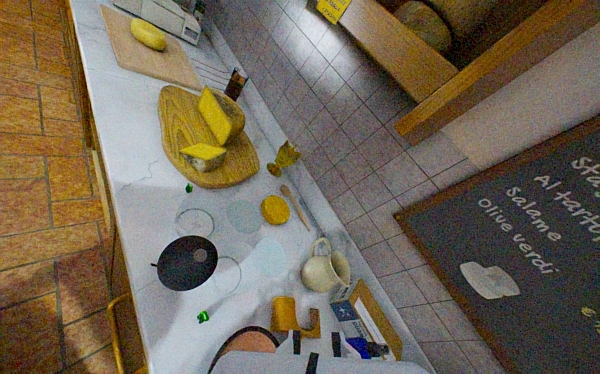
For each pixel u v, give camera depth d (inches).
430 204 19.18
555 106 14.17
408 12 13.53
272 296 17.39
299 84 28.93
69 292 31.54
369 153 23.14
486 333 17.39
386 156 21.91
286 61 30.13
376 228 23.51
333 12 14.96
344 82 24.28
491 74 10.47
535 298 15.23
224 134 21.91
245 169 23.53
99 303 32.91
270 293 17.43
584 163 13.13
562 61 13.77
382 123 21.83
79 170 42.07
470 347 18.67
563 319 14.42
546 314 14.94
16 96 42.57
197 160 18.17
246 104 36.65
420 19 13.03
